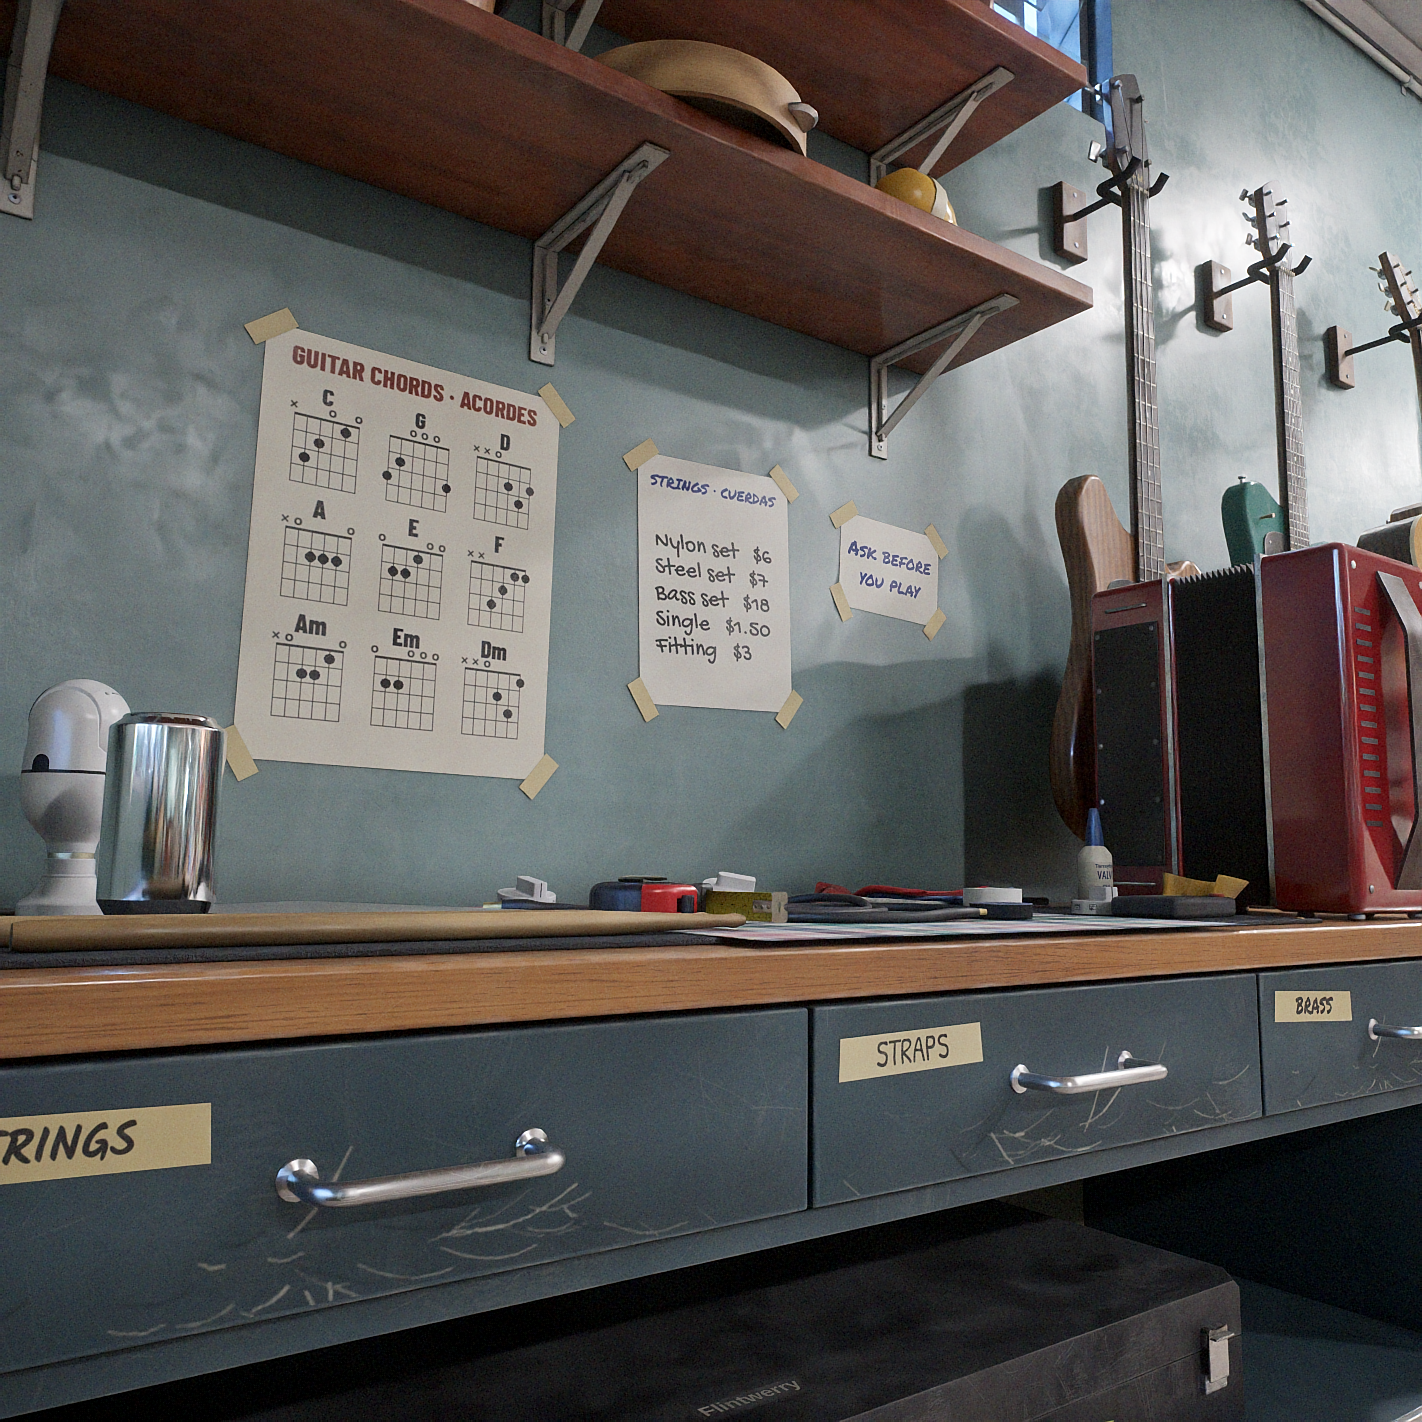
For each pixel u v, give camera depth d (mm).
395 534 1134
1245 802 1220
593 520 1266
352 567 1107
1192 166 2031
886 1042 703
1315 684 1165
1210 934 900
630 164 1105
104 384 999
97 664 975
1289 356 1905
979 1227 1184
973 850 1555
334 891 1069
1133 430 1643
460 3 934
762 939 659
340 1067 519
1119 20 1944
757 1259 1080
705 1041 630
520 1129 565
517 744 1187
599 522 1270
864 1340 898
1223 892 1125
